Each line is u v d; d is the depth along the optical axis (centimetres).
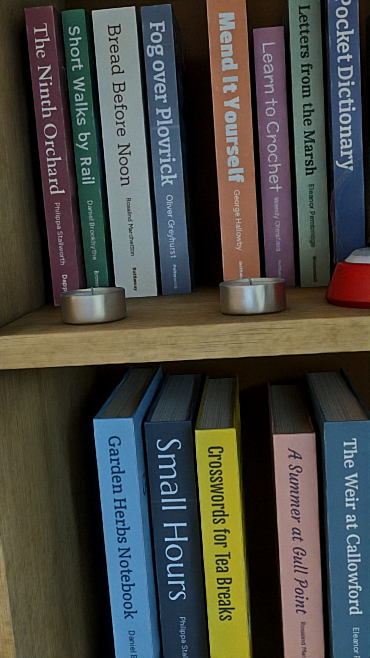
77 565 58.1
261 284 40.4
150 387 57.9
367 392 68.1
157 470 52.1
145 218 51.8
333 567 50.4
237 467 49.4
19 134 49.2
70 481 57.4
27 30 48.2
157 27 49.8
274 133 50.9
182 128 53.4
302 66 49.0
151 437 51.7
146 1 63.8
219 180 50.6
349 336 38.2
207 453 49.4
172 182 51.5
